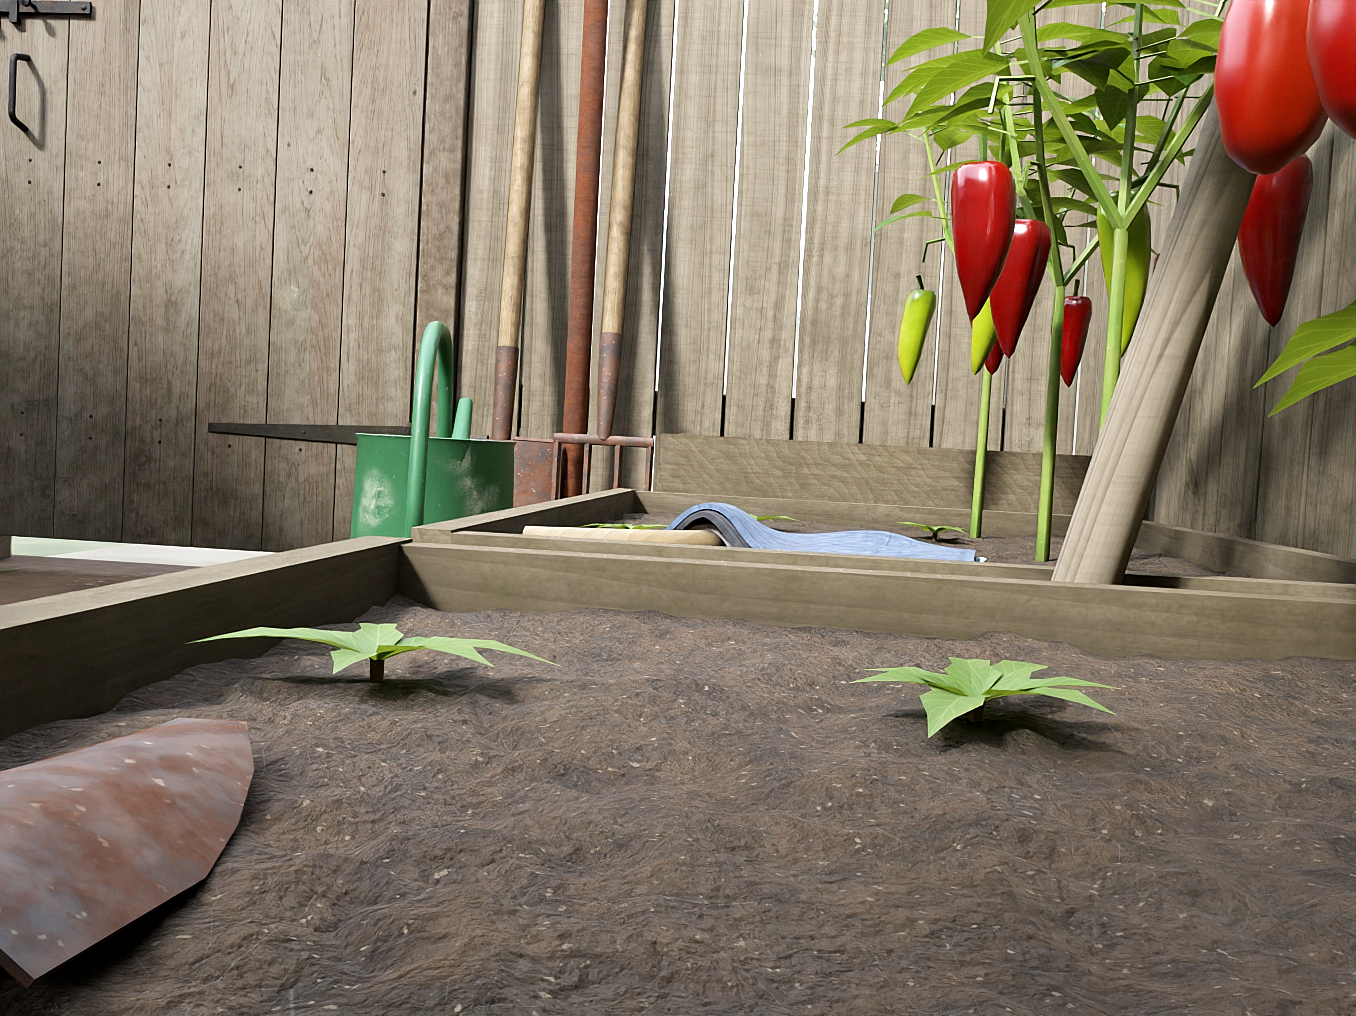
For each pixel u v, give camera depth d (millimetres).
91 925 199
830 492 1743
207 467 2320
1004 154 1397
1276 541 1270
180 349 2316
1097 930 250
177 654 432
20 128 2311
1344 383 1135
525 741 381
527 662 506
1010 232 865
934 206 2199
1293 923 249
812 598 654
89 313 2329
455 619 603
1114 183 2019
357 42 2263
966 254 870
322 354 2292
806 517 1678
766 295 2232
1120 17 2043
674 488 1763
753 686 476
